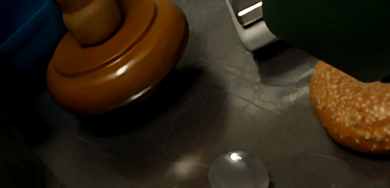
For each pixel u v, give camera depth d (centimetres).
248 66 41.9
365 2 5.8
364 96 30.9
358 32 6.0
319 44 6.4
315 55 6.7
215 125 39.1
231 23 46.5
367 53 6.2
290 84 38.7
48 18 52.6
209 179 34.4
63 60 42.7
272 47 41.9
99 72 40.2
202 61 44.7
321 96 32.9
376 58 6.2
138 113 43.6
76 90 40.5
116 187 39.1
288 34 6.6
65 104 41.5
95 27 40.9
